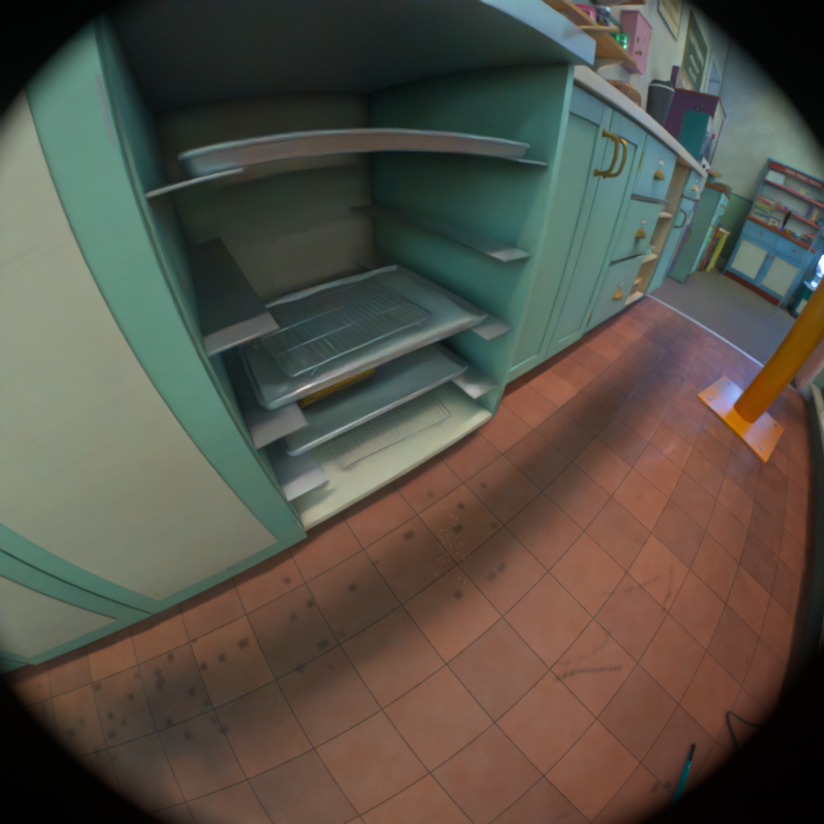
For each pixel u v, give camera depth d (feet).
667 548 1.951
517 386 3.401
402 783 1.011
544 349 2.999
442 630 1.710
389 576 1.984
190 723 1.124
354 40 0.832
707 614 1.487
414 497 2.443
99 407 0.664
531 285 1.746
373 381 2.352
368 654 1.597
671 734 0.958
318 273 2.836
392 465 2.204
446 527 2.253
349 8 0.557
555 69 0.919
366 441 2.359
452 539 2.182
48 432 0.579
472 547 2.131
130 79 0.510
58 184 0.347
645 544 2.009
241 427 1.126
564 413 3.098
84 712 0.938
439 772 1.056
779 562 1.584
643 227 2.897
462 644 1.637
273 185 2.081
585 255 2.391
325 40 0.803
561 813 0.771
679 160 2.796
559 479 2.525
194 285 1.349
